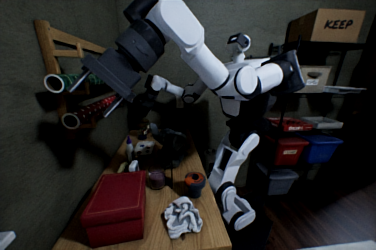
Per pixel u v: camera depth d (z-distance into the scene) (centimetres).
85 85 49.1
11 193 35.8
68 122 48.0
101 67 30.3
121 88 32.9
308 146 145.4
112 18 104.0
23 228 38.5
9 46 36.0
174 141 82.4
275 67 51.3
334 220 141.5
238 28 126.8
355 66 150.1
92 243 45.6
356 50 145.0
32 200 41.2
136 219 46.1
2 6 34.7
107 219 43.4
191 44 33.6
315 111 161.2
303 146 137.8
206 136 155.5
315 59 143.1
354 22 106.4
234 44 70.1
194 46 34.7
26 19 40.5
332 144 138.8
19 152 37.9
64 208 53.4
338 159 170.7
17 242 36.9
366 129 163.2
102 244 46.5
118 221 44.4
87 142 69.2
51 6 49.4
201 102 143.4
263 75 48.4
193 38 33.4
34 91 42.5
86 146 68.3
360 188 182.7
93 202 46.6
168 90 109.2
